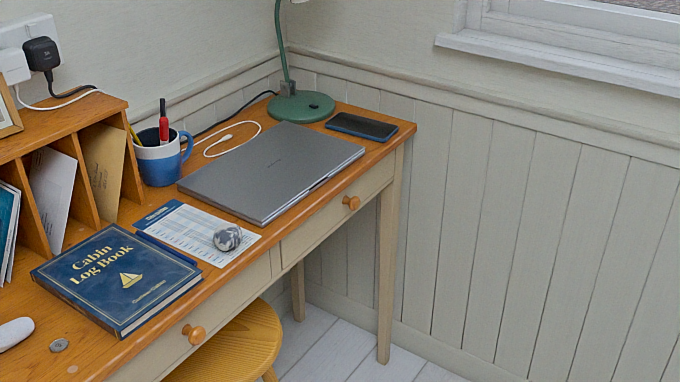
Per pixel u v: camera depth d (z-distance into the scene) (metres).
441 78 1.349
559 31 1.210
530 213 1.373
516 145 1.316
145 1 1.166
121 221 1.074
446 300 1.644
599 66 1.134
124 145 1.035
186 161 1.248
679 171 1.145
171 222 1.069
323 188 1.161
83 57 1.092
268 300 1.847
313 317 1.941
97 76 1.129
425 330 1.745
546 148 1.279
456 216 1.496
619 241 1.280
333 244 1.802
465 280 1.573
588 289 1.376
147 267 0.942
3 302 0.902
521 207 1.381
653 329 1.328
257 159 1.217
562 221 1.336
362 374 1.750
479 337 1.637
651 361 1.367
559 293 1.426
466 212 1.473
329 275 1.878
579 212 1.302
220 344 1.247
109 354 0.819
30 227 0.962
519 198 1.372
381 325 1.698
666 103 1.111
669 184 1.167
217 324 1.016
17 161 0.886
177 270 0.936
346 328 1.901
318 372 1.756
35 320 0.871
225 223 1.016
